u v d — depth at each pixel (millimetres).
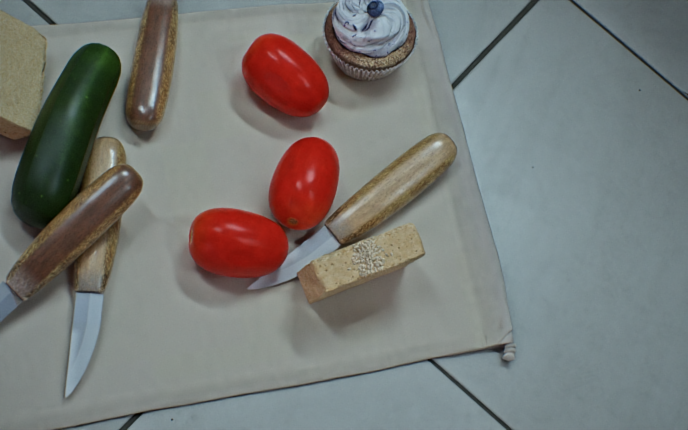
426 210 1052
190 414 973
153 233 1011
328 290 960
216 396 978
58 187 965
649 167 1118
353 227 1023
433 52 1100
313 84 1033
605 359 1050
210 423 974
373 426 996
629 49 1159
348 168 1056
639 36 1164
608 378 1044
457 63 1119
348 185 1051
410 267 1034
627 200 1103
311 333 1006
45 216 966
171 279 1002
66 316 976
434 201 1055
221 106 1060
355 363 1005
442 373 1021
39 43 1022
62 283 984
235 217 977
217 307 1000
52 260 954
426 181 1038
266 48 1031
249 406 984
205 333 991
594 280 1072
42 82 1017
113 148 1004
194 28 1080
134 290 993
